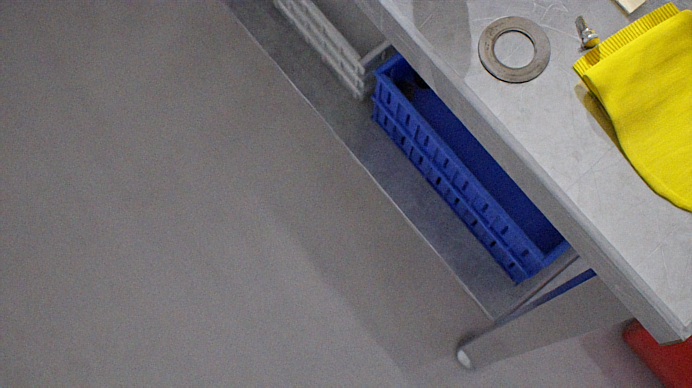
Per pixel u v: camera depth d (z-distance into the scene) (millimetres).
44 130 1363
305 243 1322
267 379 1271
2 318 1290
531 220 1049
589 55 536
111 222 1327
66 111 1371
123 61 1393
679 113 527
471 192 1025
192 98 1378
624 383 1274
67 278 1305
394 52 1096
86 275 1307
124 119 1368
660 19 543
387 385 1270
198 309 1295
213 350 1281
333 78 1185
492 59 536
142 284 1304
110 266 1310
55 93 1378
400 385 1270
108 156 1353
